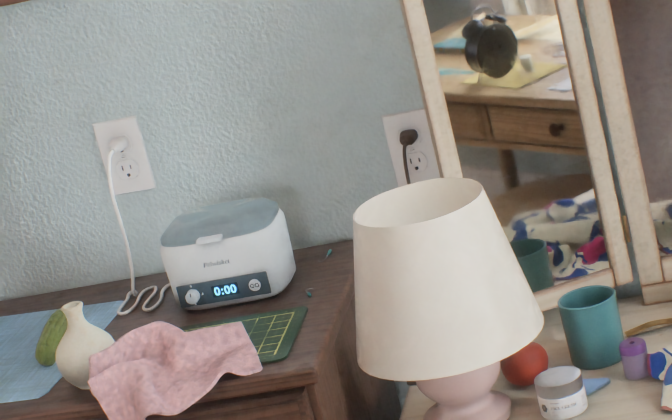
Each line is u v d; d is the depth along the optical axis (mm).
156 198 2955
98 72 2901
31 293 3043
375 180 2891
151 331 2616
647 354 2569
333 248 2875
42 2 2878
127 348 2582
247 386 2477
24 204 2993
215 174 2927
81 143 2944
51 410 2536
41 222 2999
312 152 2891
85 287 2983
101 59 2894
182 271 2729
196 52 2867
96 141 2939
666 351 2574
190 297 2721
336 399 2599
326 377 2567
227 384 2482
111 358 2550
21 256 3024
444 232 2426
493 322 2448
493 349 2447
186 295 2721
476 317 2439
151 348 2602
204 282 2724
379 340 2478
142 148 2926
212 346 2560
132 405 2500
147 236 2979
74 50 2895
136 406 2484
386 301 2456
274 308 2694
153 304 2832
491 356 2446
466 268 2435
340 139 2878
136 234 2981
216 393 2487
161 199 2955
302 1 2816
